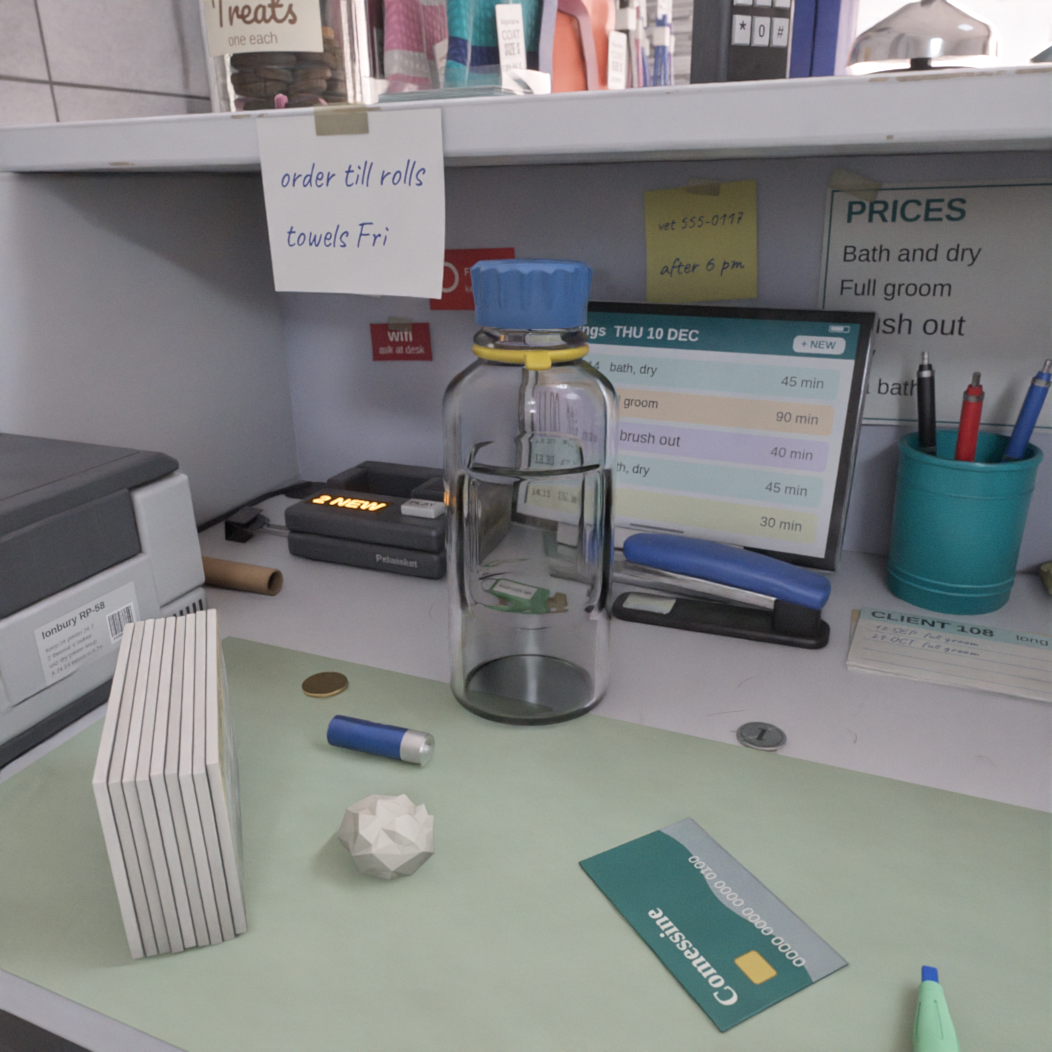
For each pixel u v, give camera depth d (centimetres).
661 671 49.0
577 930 32.0
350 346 75.2
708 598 57.1
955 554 53.1
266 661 50.5
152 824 29.2
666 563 52.3
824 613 55.1
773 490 57.1
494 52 82.8
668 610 54.2
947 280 56.0
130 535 46.5
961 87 33.5
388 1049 27.7
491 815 37.9
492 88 52.4
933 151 49.4
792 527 56.6
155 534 48.0
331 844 36.4
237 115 46.0
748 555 52.0
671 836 36.4
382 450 77.5
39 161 52.1
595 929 32.0
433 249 43.7
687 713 45.1
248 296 72.9
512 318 38.7
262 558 65.0
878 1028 28.1
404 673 49.4
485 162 54.1
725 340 58.5
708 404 59.0
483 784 39.8
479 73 83.0
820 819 37.2
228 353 71.6
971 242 54.8
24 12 71.6
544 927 32.1
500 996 29.5
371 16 86.4
